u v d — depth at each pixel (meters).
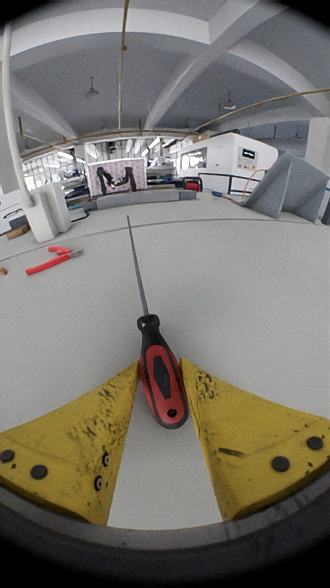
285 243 0.304
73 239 0.358
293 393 0.082
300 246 0.298
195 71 1.228
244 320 0.146
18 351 0.113
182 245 0.280
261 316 0.148
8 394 0.076
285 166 0.370
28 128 2.644
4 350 0.110
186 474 0.051
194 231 0.337
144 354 0.099
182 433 0.074
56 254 0.280
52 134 4.058
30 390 0.086
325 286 0.179
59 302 0.171
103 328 0.144
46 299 0.175
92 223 0.434
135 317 0.155
